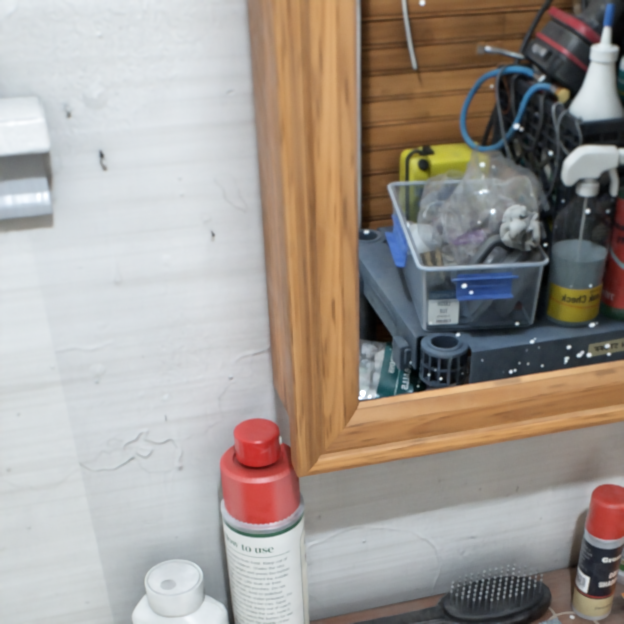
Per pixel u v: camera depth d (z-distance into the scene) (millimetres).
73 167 643
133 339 727
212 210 687
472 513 932
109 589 858
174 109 640
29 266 673
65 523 804
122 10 598
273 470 738
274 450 735
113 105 628
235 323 743
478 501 925
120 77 620
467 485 909
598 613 946
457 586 985
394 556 935
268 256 705
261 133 649
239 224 699
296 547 783
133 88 626
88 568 838
